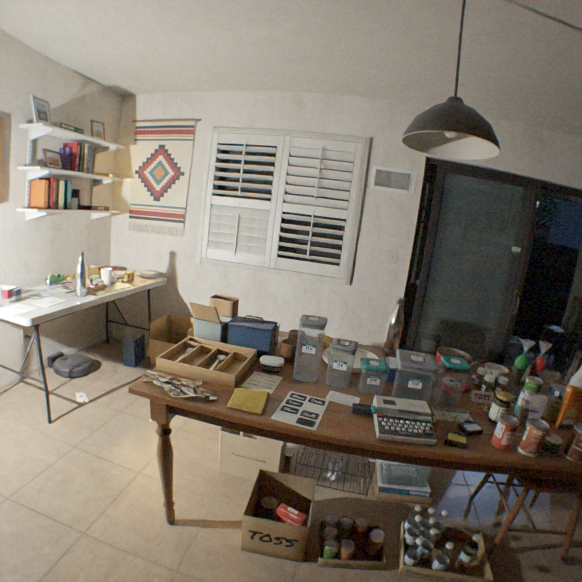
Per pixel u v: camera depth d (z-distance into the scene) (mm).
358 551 1325
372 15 1345
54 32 1629
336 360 1319
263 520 1214
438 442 1020
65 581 987
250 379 1315
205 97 2662
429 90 2095
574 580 1189
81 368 2427
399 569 1213
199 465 1776
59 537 1137
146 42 1761
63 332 2645
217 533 1345
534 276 6505
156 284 2823
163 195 2896
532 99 1819
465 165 2470
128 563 1104
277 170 2655
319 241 2757
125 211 3007
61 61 1995
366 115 2482
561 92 1634
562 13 1089
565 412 1107
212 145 2701
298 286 2862
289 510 1330
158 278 2950
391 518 1540
